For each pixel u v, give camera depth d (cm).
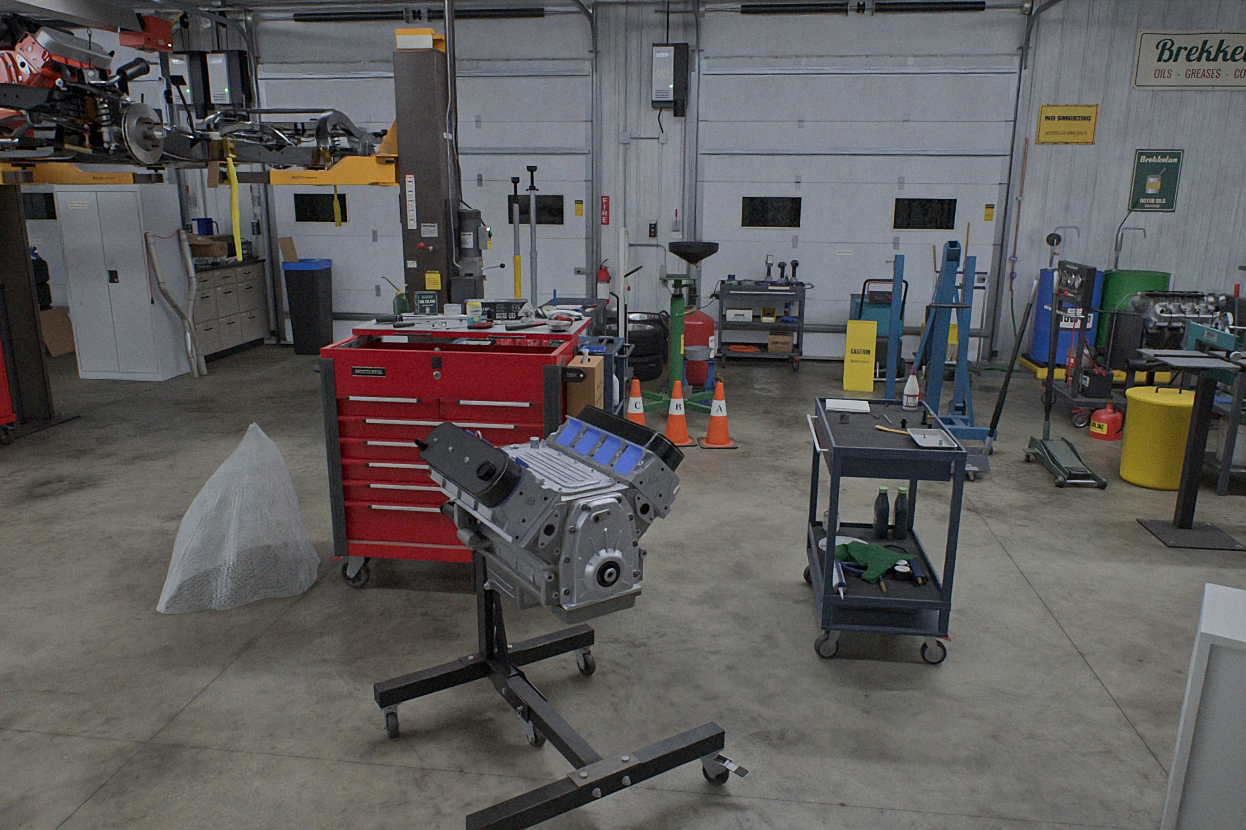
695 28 911.0
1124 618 393.5
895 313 660.8
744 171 932.3
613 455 261.7
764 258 951.3
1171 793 233.1
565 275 982.8
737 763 293.5
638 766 263.5
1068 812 270.7
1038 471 597.3
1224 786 227.2
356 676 343.9
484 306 441.0
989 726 314.2
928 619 357.5
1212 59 856.1
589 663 341.6
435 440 262.1
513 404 379.4
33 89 420.8
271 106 977.9
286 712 320.0
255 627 381.1
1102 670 350.9
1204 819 231.5
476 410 385.9
